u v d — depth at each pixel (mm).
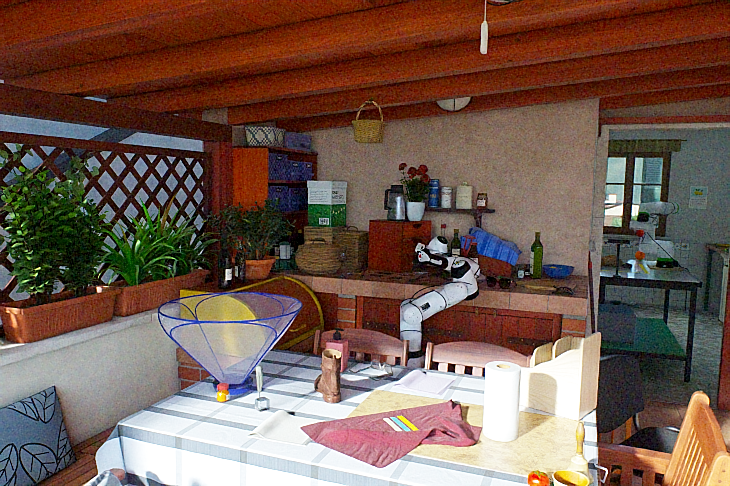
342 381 2319
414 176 4098
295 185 4398
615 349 4899
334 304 3513
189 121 3306
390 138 4135
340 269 3810
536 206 3822
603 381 2531
